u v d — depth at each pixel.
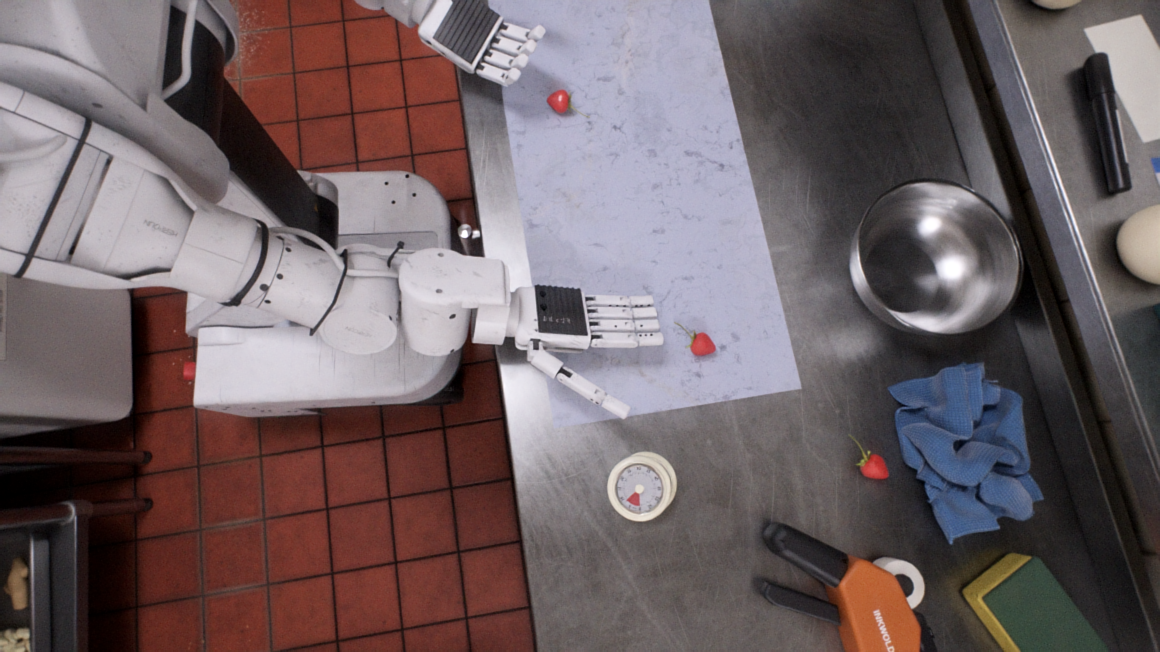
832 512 0.717
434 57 1.798
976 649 0.689
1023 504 0.677
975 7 0.596
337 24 1.811
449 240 1.294
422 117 1.756
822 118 0.826
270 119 1.740
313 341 1.227
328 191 1.019
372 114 1.753
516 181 0.792
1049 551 0.714
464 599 1.488
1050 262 0.751
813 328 0.763
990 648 0.690
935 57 0.839
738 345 0.754
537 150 0.802
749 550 0.705
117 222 0.477
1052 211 0.545
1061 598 0.661
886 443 0.736
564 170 0.797
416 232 1.293
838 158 0.814
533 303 0.675
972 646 0.690
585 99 0.820
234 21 0.648
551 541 0.701
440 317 0.611
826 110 0.829
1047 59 0.559
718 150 0.810
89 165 0.441
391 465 1.548
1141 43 0.565
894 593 0.652
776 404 0.742
